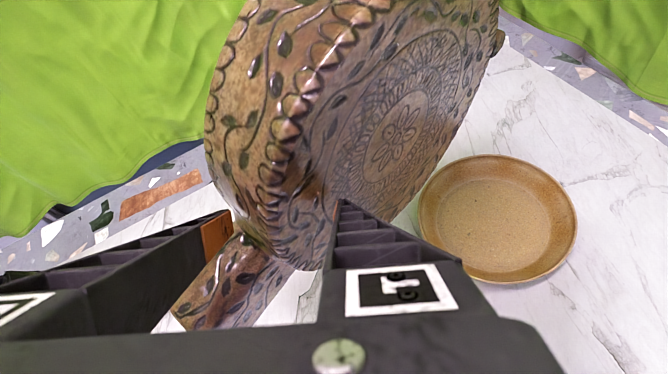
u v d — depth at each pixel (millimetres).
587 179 388
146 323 104
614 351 299
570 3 478
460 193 408
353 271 76
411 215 411
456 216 394
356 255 95
